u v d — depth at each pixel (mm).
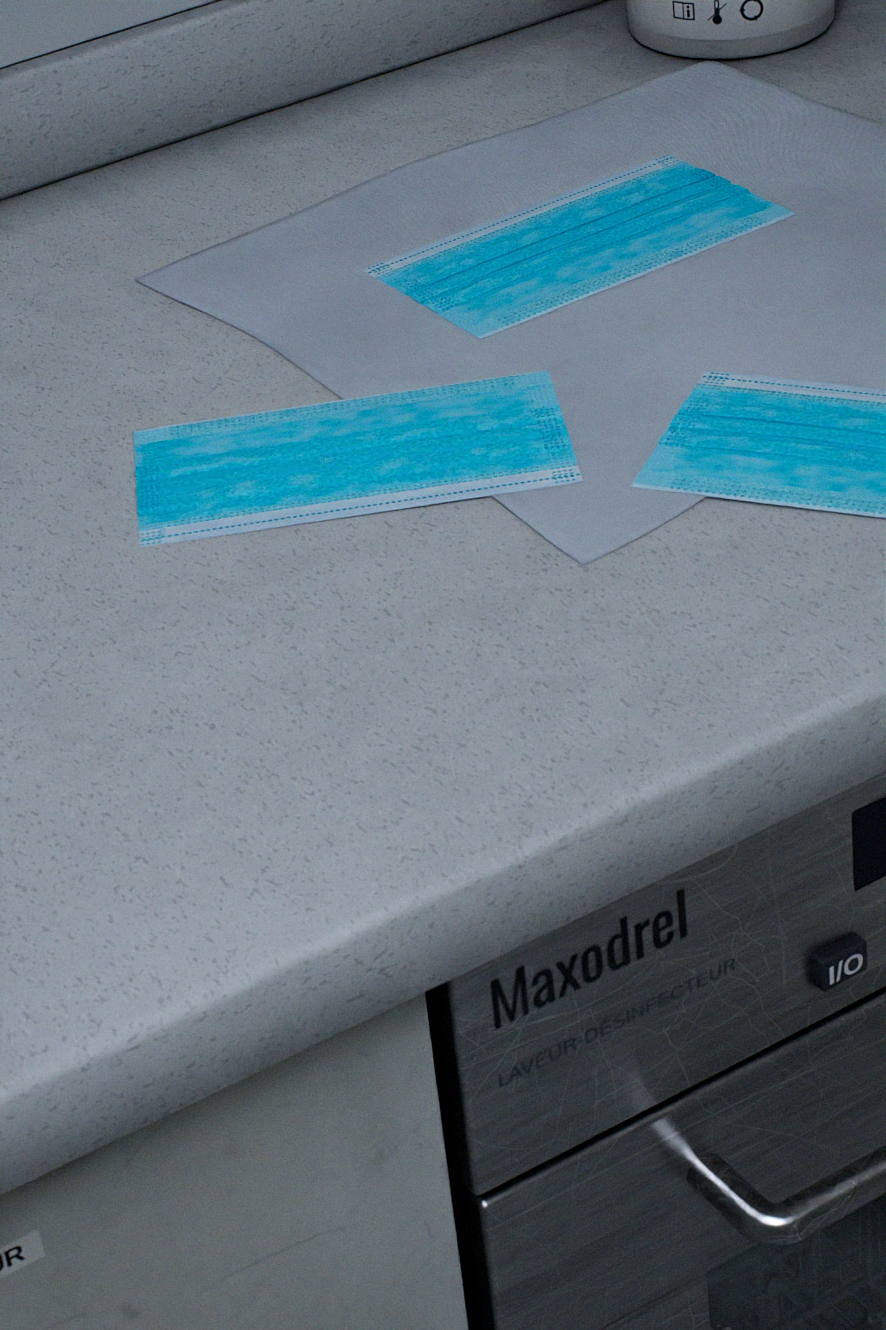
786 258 1303
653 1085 1078
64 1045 901
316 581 1114
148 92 1456
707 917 1054
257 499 1168
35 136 1433
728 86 1469
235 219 1395
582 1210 1087
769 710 1014
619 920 1030
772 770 1009
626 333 1257
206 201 1416
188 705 1051
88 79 1435
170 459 1203
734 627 1059
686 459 1160
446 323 1282
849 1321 1714
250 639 1084
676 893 1040
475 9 1539
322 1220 1017
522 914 973
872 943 1111
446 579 1106
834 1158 1156
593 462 1168
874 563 1086
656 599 1080
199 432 1219
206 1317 1007
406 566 1116
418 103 1492
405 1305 1060
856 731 1023
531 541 1123
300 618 1093
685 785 989
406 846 969
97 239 1392
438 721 1028
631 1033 1059
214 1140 973
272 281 1333
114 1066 905
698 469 1153
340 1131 1003
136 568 1135
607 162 1407
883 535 1102
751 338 1243
